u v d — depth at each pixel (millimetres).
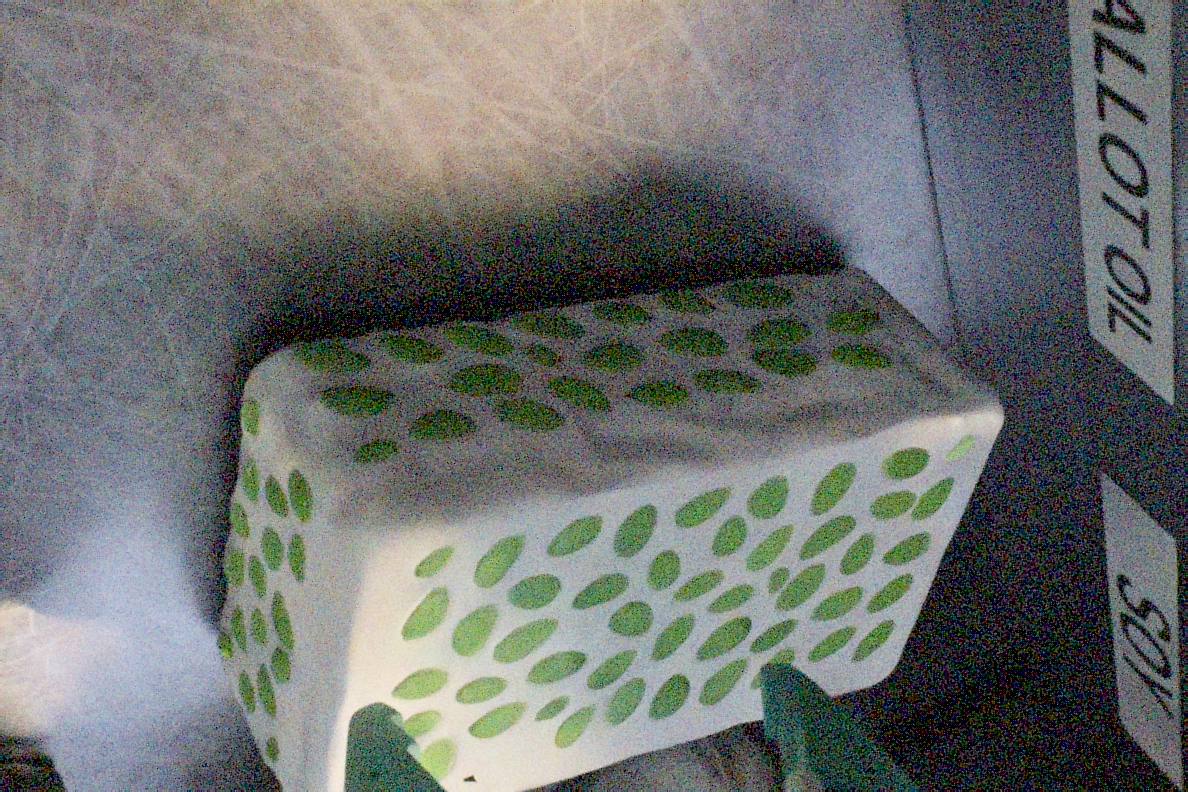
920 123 328
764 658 327
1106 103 257
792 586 316
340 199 272
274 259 273
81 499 286
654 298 313
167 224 259
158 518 297
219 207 262
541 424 275
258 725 301
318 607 266
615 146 293
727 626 313
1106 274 291
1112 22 243
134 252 260
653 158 300
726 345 306
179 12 238
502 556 268
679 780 388
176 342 274
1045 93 274
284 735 290
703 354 301
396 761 246
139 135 247
